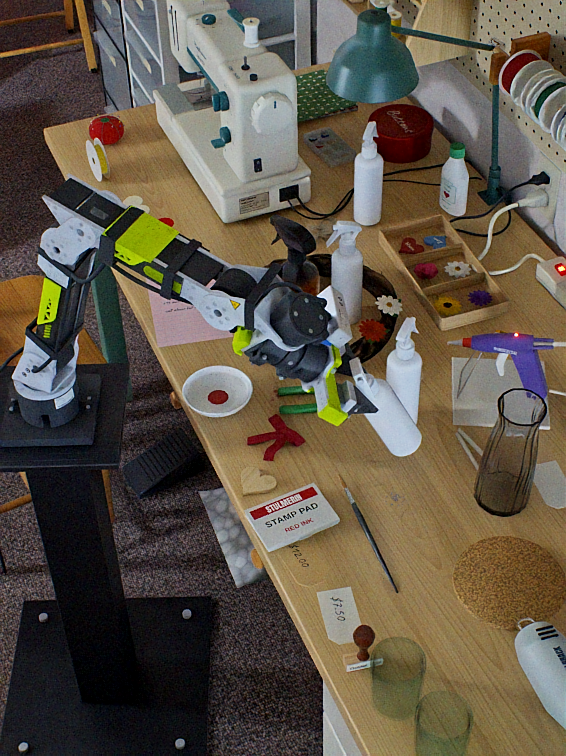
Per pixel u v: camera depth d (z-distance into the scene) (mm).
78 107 4067
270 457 1887
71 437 1898
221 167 2310
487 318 2109
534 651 1561
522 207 2350
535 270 2207
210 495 2710
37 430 1910
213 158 2332
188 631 2557
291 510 1797
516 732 1546
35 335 1787
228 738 2391
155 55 2990
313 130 2551
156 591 2647
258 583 2657
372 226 2310
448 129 2546
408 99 2632
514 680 1600
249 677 2489
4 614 2611
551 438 1909
